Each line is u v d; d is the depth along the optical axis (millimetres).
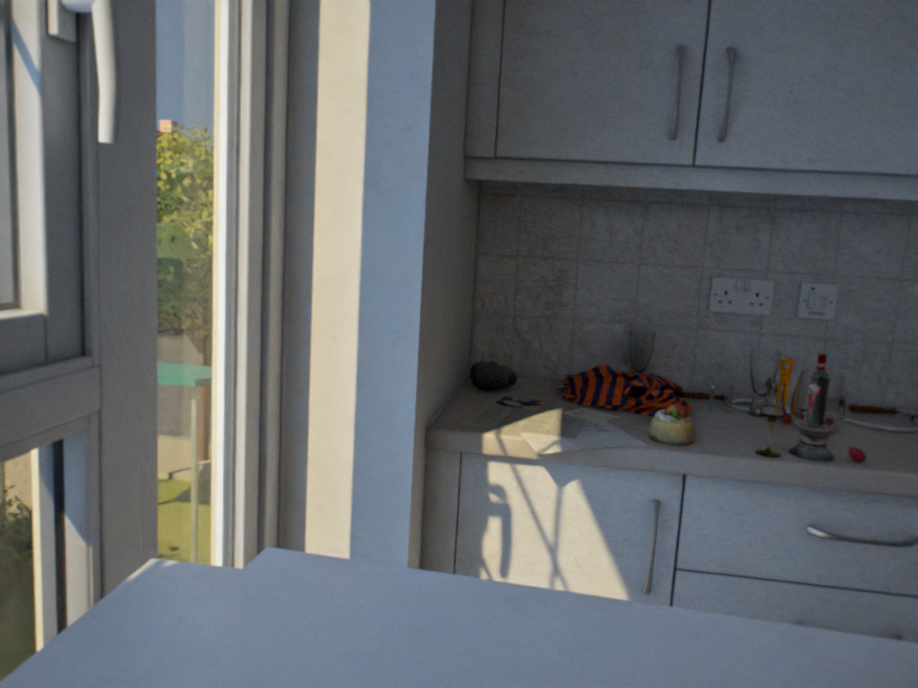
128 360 806
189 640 426
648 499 1327
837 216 1751
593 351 1878
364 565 534
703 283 1816
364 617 463
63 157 699
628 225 1823
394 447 1249
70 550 765
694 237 1804
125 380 803
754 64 1445
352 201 1201
